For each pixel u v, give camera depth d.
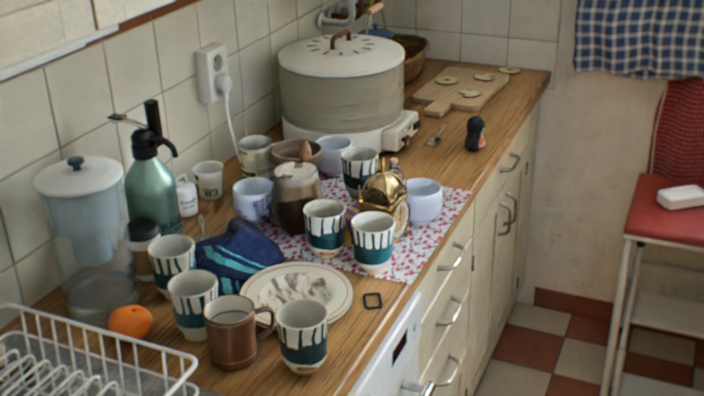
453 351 1.977
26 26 0.904
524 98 2.272
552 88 2.498
